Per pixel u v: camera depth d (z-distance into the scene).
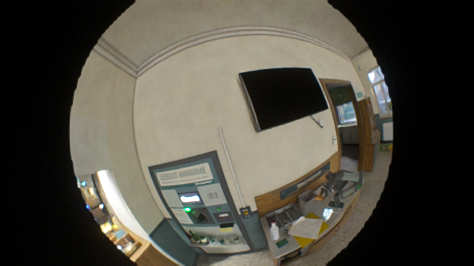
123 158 0.589
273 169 0.811
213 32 0.828
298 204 0.718
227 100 0.848
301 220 0.487
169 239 0.562
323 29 0.484
